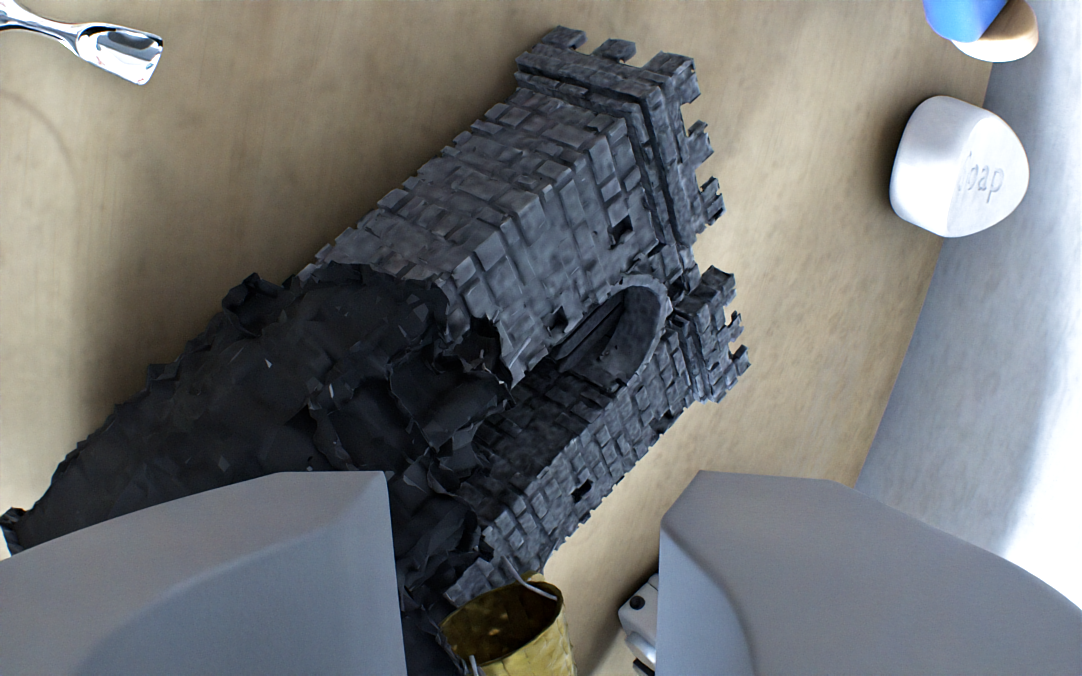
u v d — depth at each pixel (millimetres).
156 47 152
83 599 51
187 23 158
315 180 191
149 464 133
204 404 138
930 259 390
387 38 186
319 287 151
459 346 170
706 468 338
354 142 193
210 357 151
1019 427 384
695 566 62
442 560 150
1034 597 50
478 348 168
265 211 186
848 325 363
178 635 54
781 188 295
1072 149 350
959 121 306
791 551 63
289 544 67
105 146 158
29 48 138
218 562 60
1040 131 362
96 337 172
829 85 289
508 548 219
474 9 196
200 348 155
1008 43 242
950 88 343
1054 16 344
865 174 325
